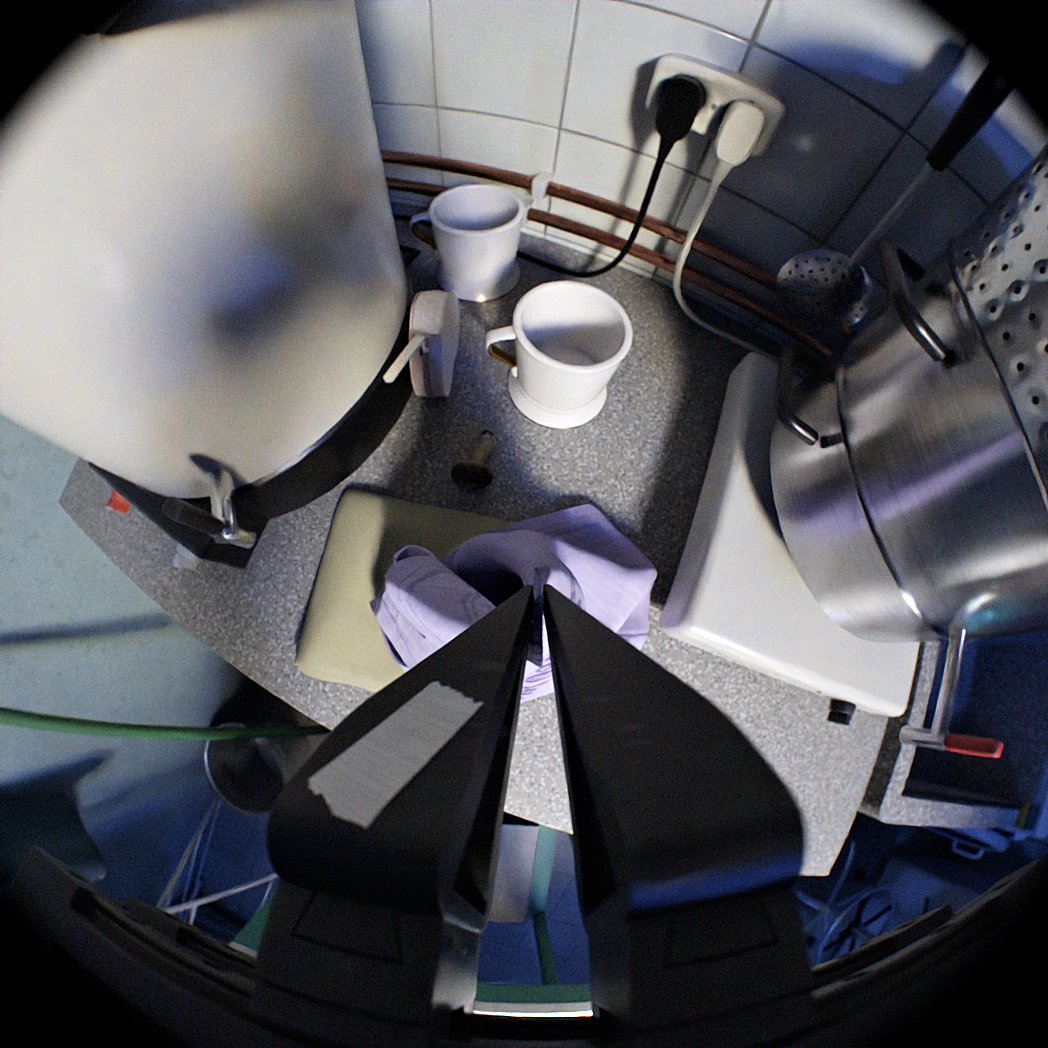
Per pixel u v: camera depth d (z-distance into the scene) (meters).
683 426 0.405
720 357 0.435
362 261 0.218
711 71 0.183
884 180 0.202
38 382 0.100
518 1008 0.216
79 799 0.400
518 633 0.077
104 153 0.056
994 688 0.624
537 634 0.094
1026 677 0.529
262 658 0.318
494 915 0.710
